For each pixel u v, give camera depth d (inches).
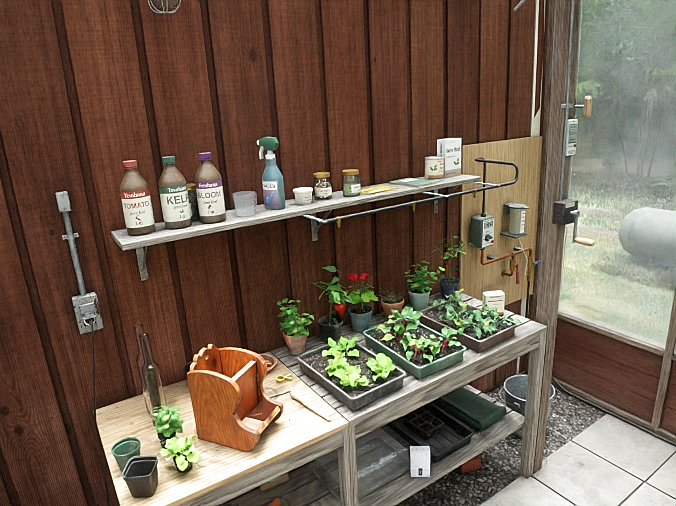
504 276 108.75
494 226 102.99
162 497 48.89
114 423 61.23
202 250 69.23
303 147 74.60
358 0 74.25
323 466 79.33
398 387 65.34
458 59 88.15
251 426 59.28
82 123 57.40
